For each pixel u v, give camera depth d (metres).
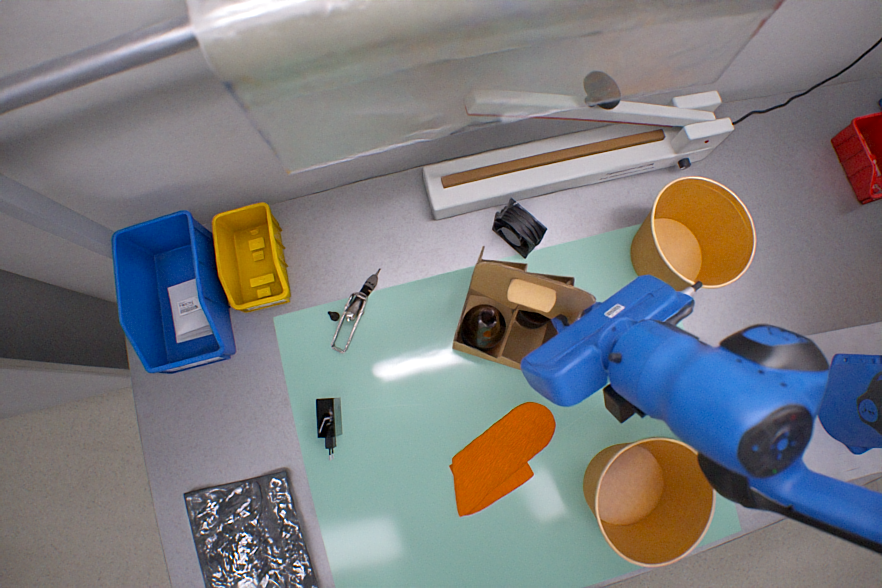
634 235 0.862
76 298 1.050
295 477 0.782
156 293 0.829
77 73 0.320
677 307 0.528
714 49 0.771
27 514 1.498
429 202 0.874
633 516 0.760
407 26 0.332
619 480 0.772
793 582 1.465
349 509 0.771
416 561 0.756
